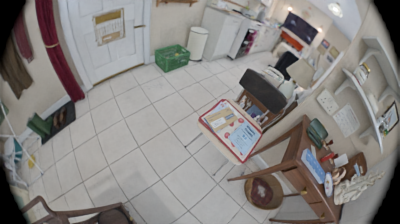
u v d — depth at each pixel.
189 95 1.470
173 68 1.659
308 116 0.570
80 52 0.774
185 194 0.841
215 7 1.425
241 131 0.733
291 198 0.833
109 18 0.777
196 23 1.669
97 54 0.980
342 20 0.843
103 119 1.014
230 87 1.753
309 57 2.660
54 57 0.456
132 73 1.480
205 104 1.446
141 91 1.340
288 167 0.412
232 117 0.776
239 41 1.912
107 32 0.886
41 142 0.509
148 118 1.167
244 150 0.658
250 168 1.091
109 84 1.283
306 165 0.345
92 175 0.683
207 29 1.710
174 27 1.483
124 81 1.367
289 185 0.877
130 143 0.973
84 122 0.918
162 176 0.887
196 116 1.318
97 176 0.699
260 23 1.798
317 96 0.465
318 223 0.276
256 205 0.849
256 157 1.094
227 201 0.861
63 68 0.614
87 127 0.904
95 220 0.398
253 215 0.792
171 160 0.988
